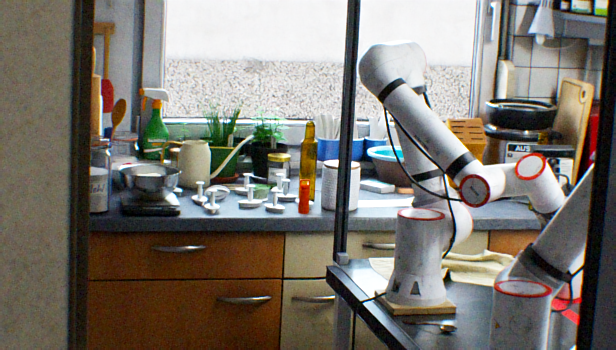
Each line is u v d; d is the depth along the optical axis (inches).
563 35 175.69
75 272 32.59
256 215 154.38
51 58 30.80
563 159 171.87
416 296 131.36
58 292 31.97
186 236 152.77
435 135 129.20
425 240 130.84
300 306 157.54
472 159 128.73
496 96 183.60
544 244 112.29
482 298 137.75
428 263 131.43
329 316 158.60
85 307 35.28
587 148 173.01
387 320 129.47
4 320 31.81
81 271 35.06
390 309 131.47
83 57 33.93
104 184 150.54
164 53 173.55
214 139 170.62
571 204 111.53
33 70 30.76
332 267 146.76
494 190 127.92
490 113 174.33
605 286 78.68
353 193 158.35
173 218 151.34
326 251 156.84
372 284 140.74
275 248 155.40
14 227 31.41
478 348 122.26
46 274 31.81
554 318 132.20
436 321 129.51
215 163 169.45
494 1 180.06
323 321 158.57
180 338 155.11
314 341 158.84
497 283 109.79
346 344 150.05
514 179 130.25
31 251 31.62
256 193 162.18
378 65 131.28
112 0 167.91
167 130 173.49
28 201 31.36
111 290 152.13
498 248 161.61
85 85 34.08
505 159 172.42
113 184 166.11
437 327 127.71
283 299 156.90
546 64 182.45
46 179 31.35
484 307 134.73
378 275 144.18
